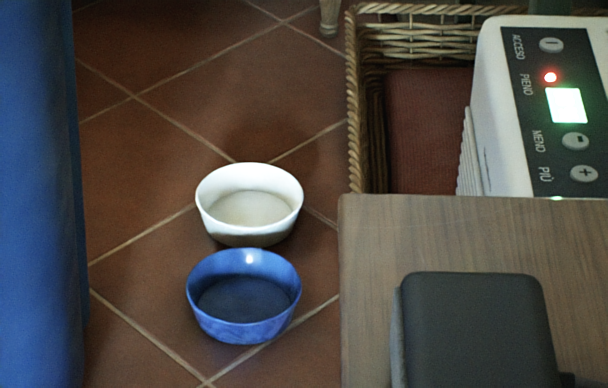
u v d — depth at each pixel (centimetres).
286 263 162.7
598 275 83.5
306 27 213.2
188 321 160.7
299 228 174.5
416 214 87.8
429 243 85.6
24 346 129.5
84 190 180.0
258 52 207.3
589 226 87.2
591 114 107.4
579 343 78.8
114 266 168.1
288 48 208.3
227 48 208.0
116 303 162.9
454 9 193.9
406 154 175.9
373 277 83.0
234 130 191.2
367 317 80.2
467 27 195.5
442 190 169.6
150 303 163.0
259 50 207.7
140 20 214.0
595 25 118.3
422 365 68.9
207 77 201.6
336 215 176.6
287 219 169.1
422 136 178.0
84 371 154.0
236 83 200.5
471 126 121.6
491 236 86.2
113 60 204.7
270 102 196.8
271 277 165.0
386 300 81.4
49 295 131.6
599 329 79.7
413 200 89.0
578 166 101.5
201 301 162.5
